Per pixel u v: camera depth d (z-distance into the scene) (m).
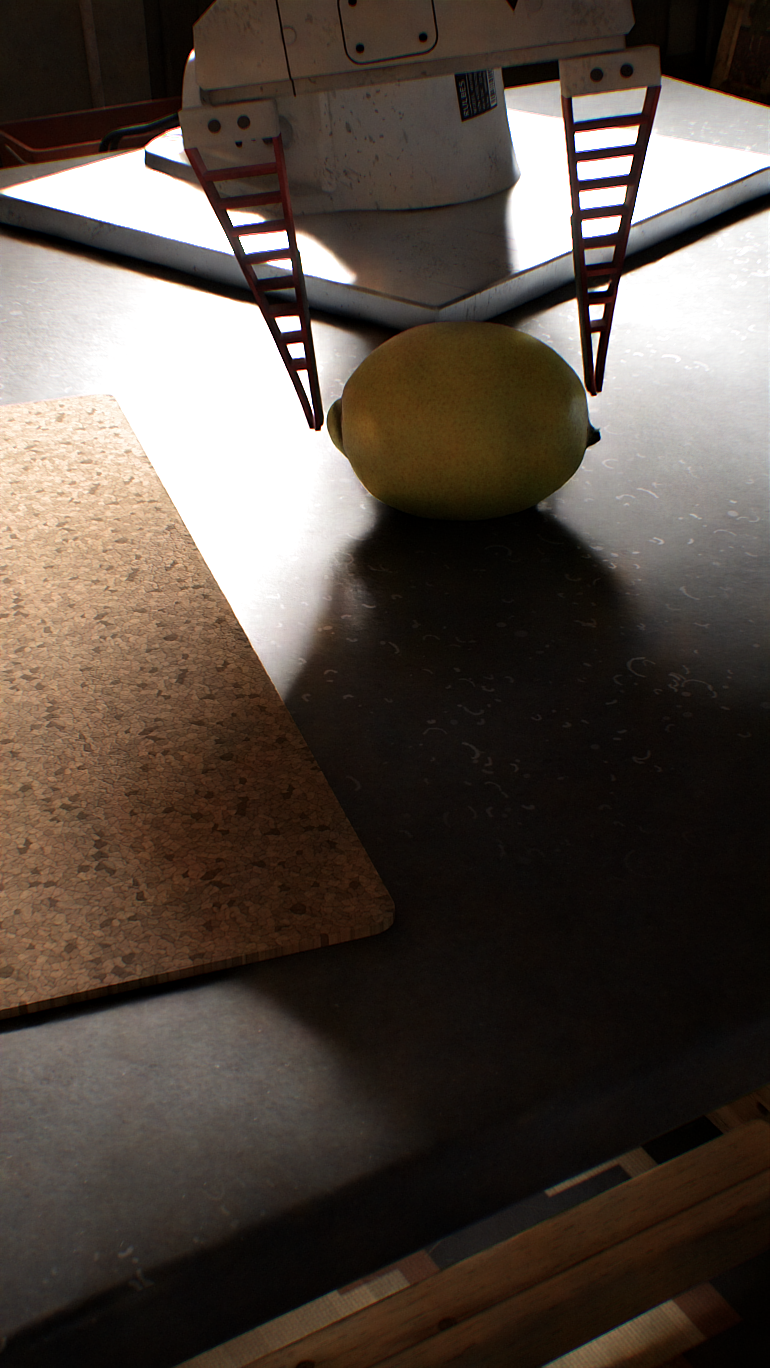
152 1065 0.425
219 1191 0.391
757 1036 0.442
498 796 0.519
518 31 0.600
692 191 0.981
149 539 0.659
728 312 0.866
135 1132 0.407
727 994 0.443
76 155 3.295
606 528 0.667
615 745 0.540
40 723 0.551
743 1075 0.446
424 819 0.509
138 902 0.474
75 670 0.578
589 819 0.508
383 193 0.956
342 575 0.639
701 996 0.443
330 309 0.871
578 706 0.560
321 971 0.454
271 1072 0.423
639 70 0.609
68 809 0.511
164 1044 0.432
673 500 0.686
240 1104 0.414
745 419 0.753
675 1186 1.250
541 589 0.627
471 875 0.487
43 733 0.546
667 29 4.416
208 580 0.630
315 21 0.598
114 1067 0.425
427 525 0.672
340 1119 0.409
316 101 0.938
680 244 0.958
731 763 0.531
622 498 0.689
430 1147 0.402
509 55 0.612
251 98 0.617
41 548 0.654
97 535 0.663
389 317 0.848
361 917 0.467
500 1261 1.197
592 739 0.544
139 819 0.507
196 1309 0.380
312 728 0.552
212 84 0.607
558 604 0.617
